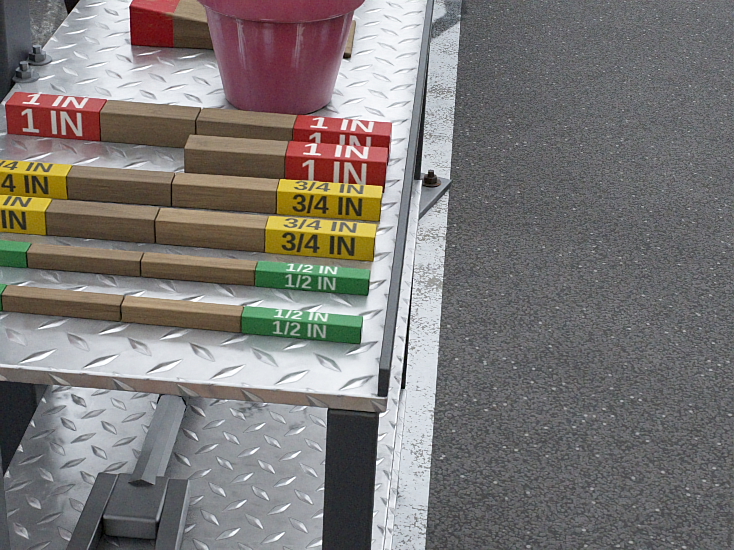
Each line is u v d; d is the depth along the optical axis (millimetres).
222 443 1318
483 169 3058
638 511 2083
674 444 2230
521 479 2136
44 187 1028
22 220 980
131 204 1030
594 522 2057
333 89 1202
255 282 936
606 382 2372
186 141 1112
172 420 1299
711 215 2920
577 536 2028
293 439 1329
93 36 1315
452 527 2033
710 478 2159
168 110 1115
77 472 1272
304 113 1180
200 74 1248
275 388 839
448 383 2347
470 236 2793
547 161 3108
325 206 1021
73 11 1369
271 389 839
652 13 3979
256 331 886
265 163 1059
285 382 844
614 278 2675
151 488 1215
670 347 2475
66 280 933
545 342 2470
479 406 2295
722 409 2319
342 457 859
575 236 2813
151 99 1195
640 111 3372
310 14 1109
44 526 1207
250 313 884
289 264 939
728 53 3734
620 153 3161
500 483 2125
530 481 2133
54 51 1278
